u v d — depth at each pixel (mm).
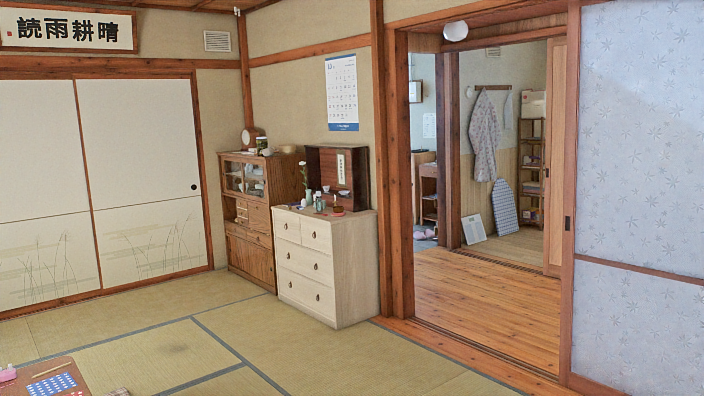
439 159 4921
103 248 4067
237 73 4587
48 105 3762
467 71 4939
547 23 3865
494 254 4723
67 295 3973
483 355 2861
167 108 4263
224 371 2815
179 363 2929
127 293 4131
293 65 4007
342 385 2619
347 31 3423
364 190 3414
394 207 3286
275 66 4226
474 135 4984
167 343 3193
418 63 6118
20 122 3666
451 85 4675
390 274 3396
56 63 3701
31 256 3795
